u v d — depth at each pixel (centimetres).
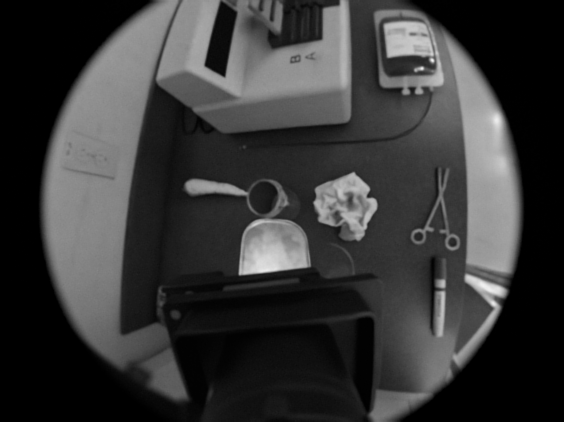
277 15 30.7
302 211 43.0
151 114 49.6
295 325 7.8
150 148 50.3
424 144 36.6
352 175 38.8
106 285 42.2
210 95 35.0
